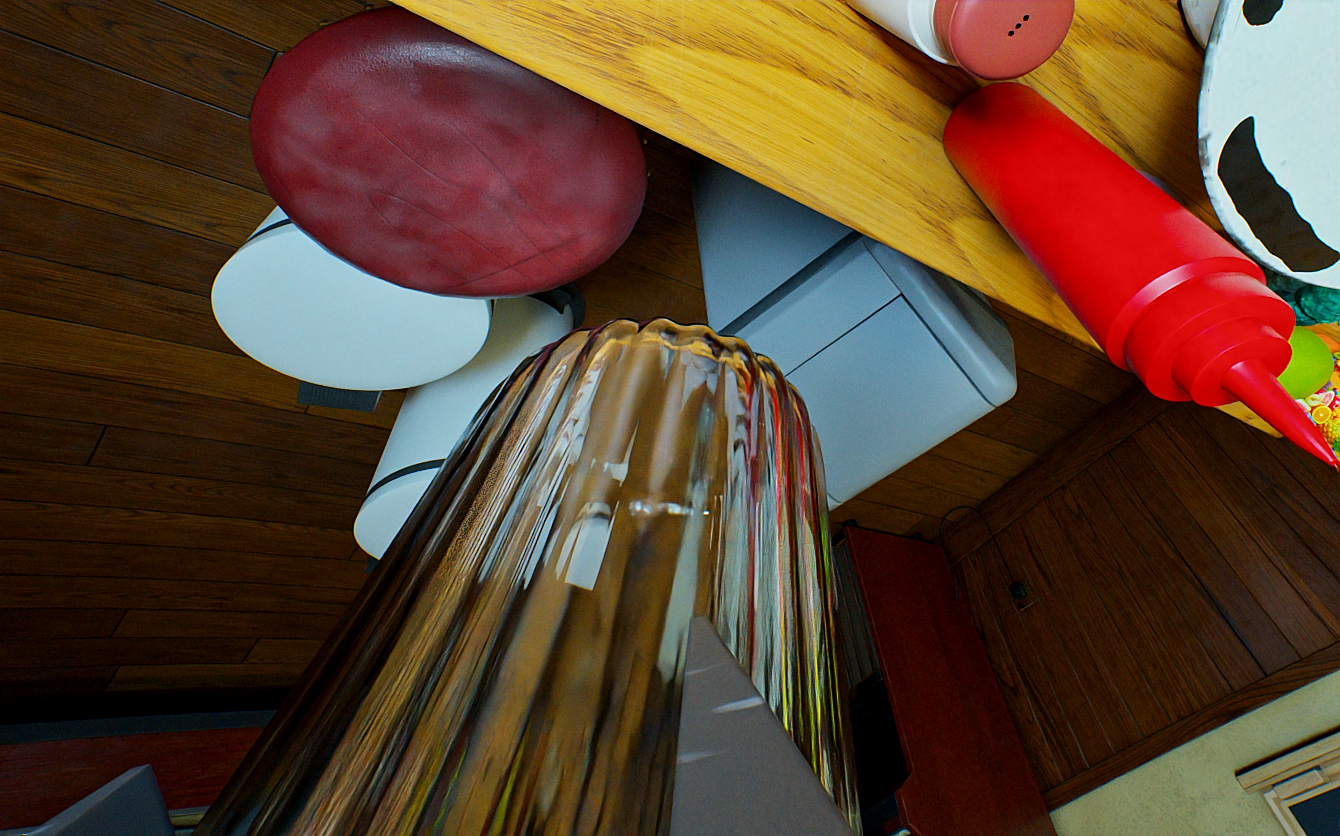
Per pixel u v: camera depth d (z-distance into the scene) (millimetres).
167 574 1977
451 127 594
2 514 1722
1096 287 221
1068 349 2215
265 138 580
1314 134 233
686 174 1528
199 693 2363
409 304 881
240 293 827
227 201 1355
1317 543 1847
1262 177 240
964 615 2494
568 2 265
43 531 1782
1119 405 2431
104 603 1992
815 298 942
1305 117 227
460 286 698
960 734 2074
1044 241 249
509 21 264
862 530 2521
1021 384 2280
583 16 269
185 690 2334
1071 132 276
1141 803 1920
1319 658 1748
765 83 302
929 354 886
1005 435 2451
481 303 915
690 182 1543
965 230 380
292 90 558
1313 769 1642
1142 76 341
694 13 277
